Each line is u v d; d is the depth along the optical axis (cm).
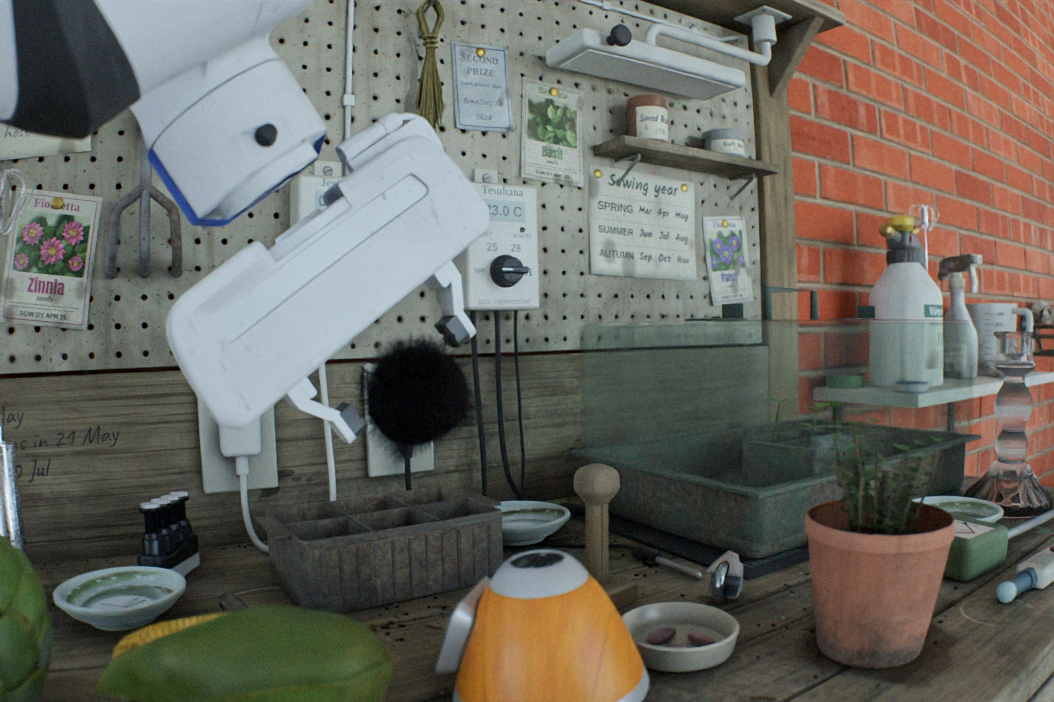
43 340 55.1
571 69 79.2
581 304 84.0
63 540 55.2
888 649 35.1
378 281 39.6
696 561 56.7
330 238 38.4
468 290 72.2
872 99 121.9
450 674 38.5
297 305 37.3
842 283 116.5
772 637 41.5
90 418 56.6
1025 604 40.8
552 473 81.3
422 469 72.2
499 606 32.5
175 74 26.7
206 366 34.5
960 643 37.1
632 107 82.9
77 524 55.9
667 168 90.4
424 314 74.0
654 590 51.1
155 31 23.1
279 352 36.8
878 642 35.2
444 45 74.0
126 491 58.3
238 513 63.7
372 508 59.4
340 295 38.5
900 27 128.5
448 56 74.3
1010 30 164.3
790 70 96.3
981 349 124.3
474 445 76.2
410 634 44.1
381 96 70.7
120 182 58.1
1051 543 52.0
